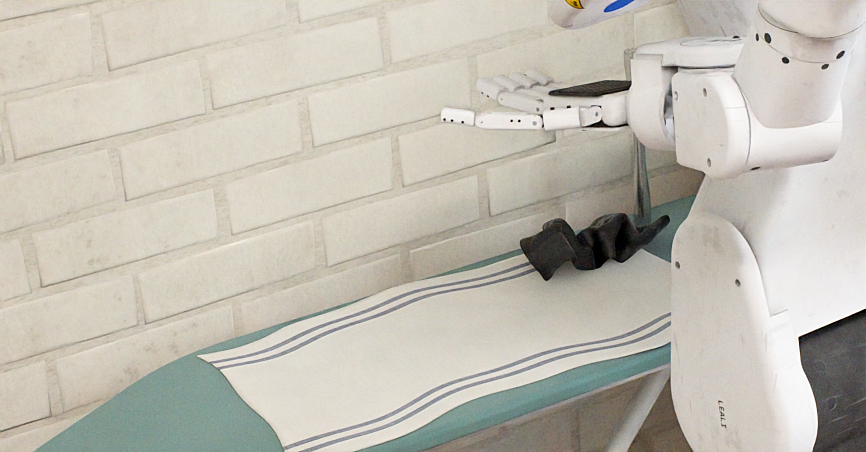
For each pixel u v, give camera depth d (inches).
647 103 61.42
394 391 78.46
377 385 79.06
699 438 69.13
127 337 84.31
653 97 61.26
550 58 91.00
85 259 81.99
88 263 82.12
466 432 76.12
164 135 82.09
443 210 90.62
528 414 78.29
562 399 78.15
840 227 66.10
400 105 87.52
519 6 89.15
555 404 78.85
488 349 81.26
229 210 84.85
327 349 82.46
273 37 83.27
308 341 83.30
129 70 80.37
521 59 90.18
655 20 93.39
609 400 99.84
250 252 86.01
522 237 93.53
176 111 81.91
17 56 77.62
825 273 66.12
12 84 77.89
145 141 81.71
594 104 62.96
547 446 98.60
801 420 65.30
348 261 88.92
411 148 88.55
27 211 79.98
